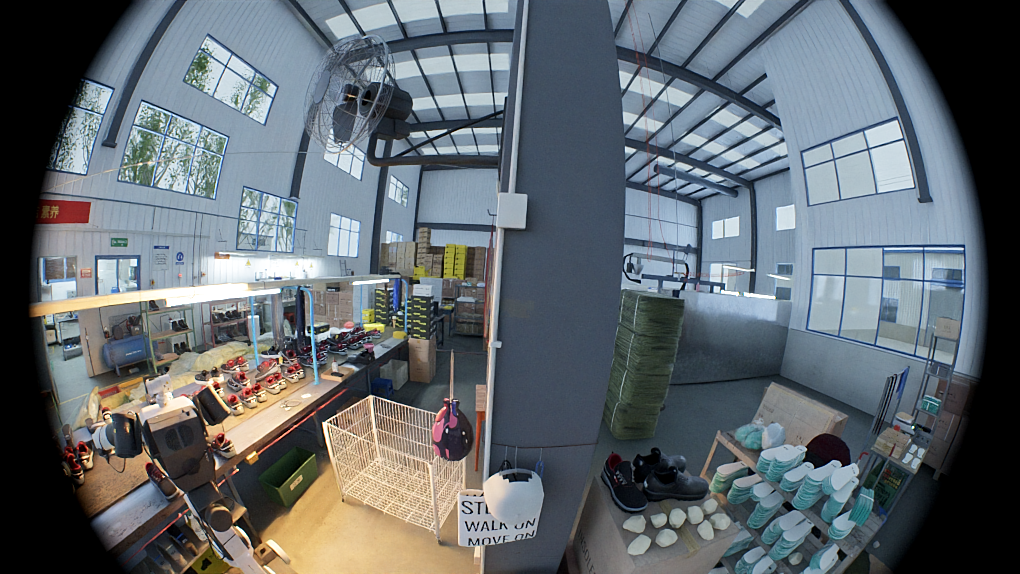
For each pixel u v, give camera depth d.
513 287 0.719
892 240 1.681
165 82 1.399
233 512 0.808
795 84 3.154
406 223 16.923
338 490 1.716
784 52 2.999
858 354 2.451
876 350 2.018
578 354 0.733
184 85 1.891
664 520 0.658
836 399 2.782
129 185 1.500
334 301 5.842
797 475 0.632
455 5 5.060
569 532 0.794
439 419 0.808
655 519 0.674
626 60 6.251
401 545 1.335
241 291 1.553
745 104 6.193
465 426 0.817
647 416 2.895
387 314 5.012
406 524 1.549
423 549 1.341
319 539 1.157
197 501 0.384
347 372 2.636
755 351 4.584
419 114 11.474
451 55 7.255
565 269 0.715
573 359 0.734
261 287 1.767
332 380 2.379
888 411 1.432
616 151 0.686
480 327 7.832
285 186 6.238
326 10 4.065
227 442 0.932
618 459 1.003
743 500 0.918
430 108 11.028
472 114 11.850
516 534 0.750
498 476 0.674
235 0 1.724
